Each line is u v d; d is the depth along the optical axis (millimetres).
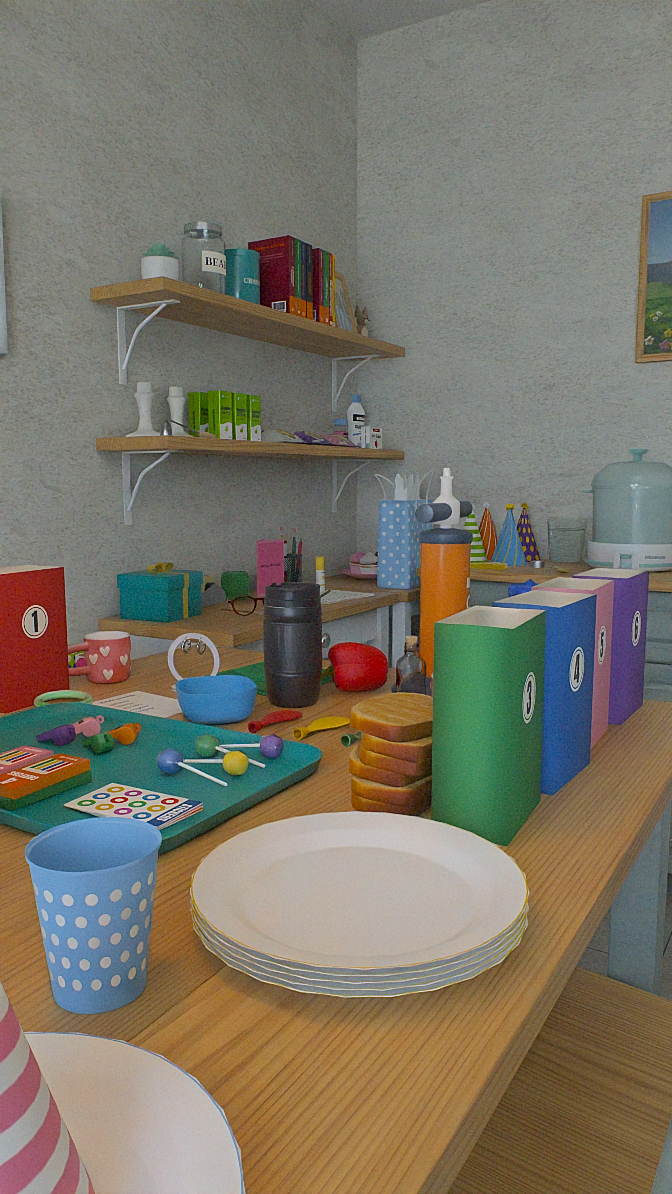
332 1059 453
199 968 538
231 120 2218
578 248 2447
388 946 530
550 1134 791
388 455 2645
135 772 893
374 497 2881
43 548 1794
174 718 1107
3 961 547
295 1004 501
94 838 542
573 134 2418
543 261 2502
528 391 2570
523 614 799
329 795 834
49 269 1758
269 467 2469
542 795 833
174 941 570
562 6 2393
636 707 1137
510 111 2500
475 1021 485
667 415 2378
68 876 468
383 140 2714
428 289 2695
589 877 661
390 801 768
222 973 533
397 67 2661
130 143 1924
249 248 2217
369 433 2620
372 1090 430
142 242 1977
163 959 549
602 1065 884
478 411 2658
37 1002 504
